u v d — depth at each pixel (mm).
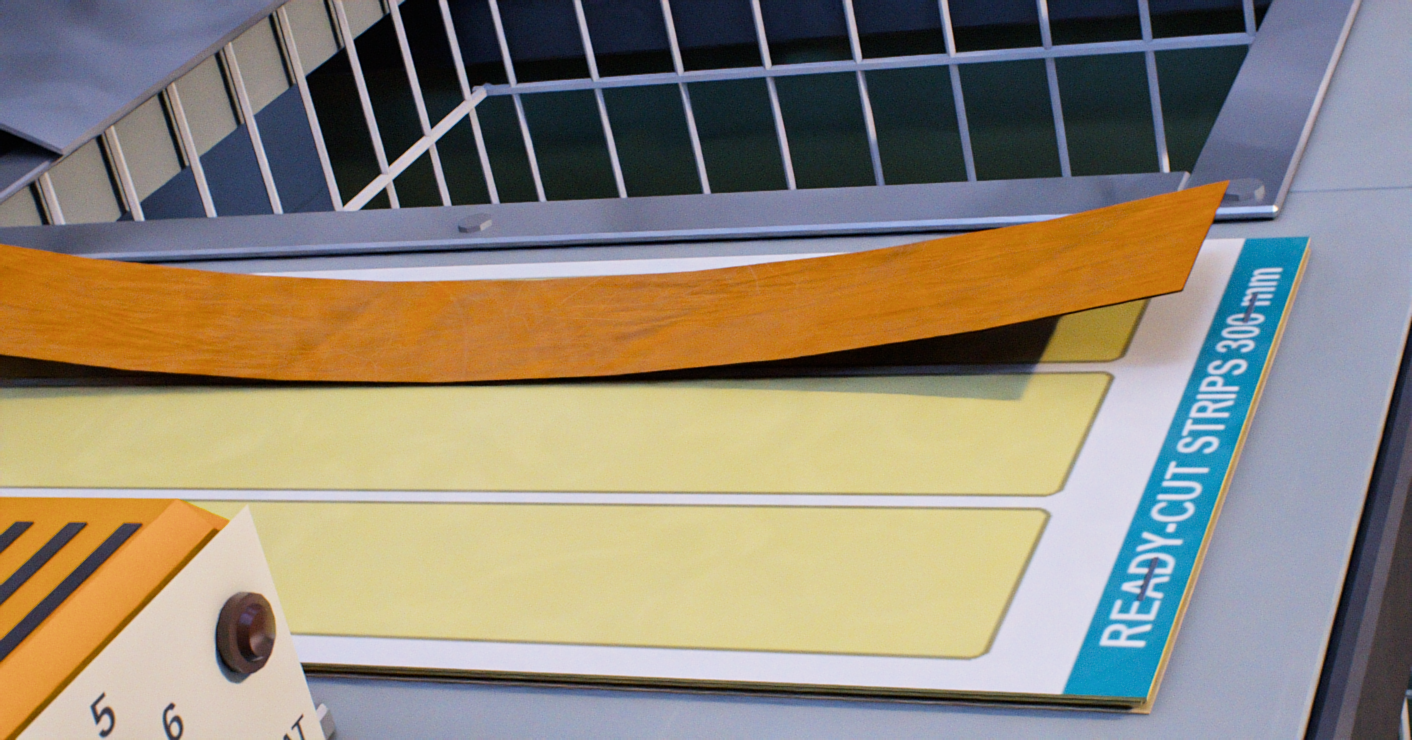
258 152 764
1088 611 360
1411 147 494
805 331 455
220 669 318
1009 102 956
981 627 362
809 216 519
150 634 304
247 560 324
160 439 485
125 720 300
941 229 503
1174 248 428
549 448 445
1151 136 942
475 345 491
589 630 384
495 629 391
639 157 1030
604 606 390
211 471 466
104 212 700
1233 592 362
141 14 733
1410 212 467
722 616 380
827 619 373
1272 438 400
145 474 471
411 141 1069
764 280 484
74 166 688
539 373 471
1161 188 494
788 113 994
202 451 475
